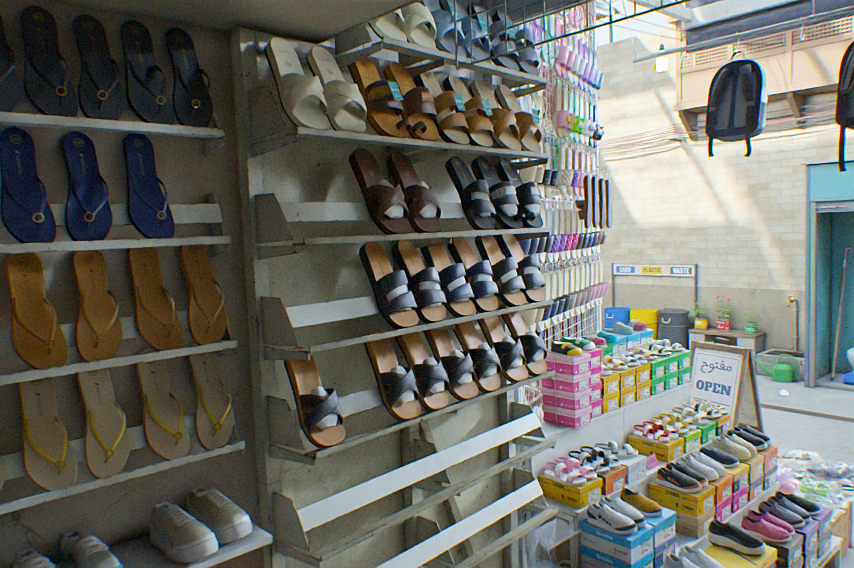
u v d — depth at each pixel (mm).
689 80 7961
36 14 1390
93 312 1445
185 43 1598
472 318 2000
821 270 7137
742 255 8066
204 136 1561
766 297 7899
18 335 1342
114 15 1513
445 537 2055
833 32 7127
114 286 1533
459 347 2323
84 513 1506
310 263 1833
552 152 3290
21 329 1349
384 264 1869
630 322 3744
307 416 1598
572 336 3499
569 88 3340
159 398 1558
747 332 7879
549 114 3257
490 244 2267
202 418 1608
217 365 1669
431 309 1912
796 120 7296
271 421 1686
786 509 2907
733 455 3127
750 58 7413
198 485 1685
